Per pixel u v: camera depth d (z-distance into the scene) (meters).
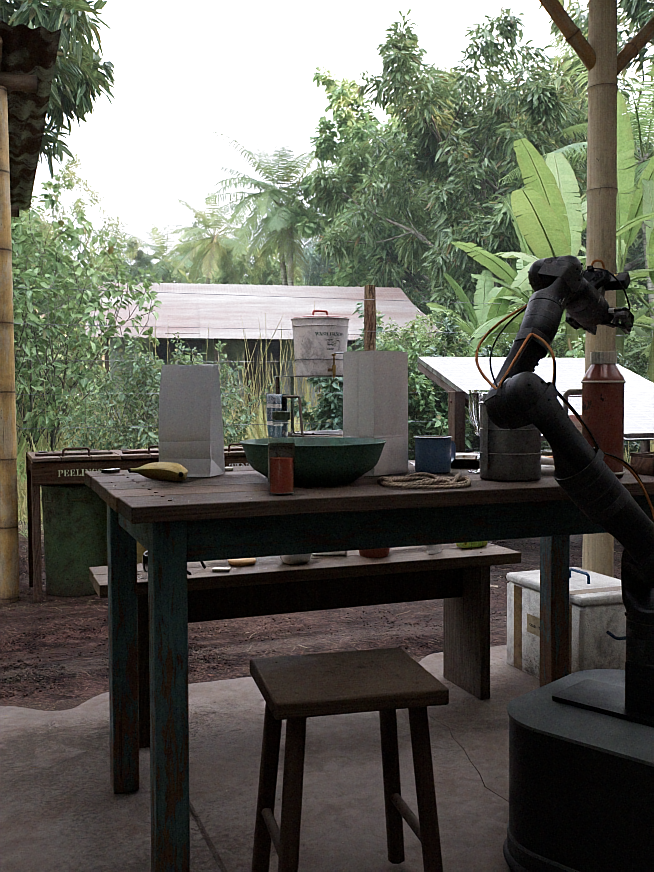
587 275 1.987
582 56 3.203
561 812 1.699
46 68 4.139
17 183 5.571
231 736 2.498
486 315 17.577
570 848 1.689
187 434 2.043
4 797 2.140
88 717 2.652
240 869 1.811
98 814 2.049
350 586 2.727
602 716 1.790
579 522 1.945
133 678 2.152
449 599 2.946
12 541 4.104
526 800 1.756
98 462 4.143
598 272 1.974
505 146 25.317
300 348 4.782
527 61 28.224
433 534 1.823
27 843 1.924
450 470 2.122
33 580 4.089
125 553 2.132
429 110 27.258
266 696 1.564
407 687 1.565
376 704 1.532
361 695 1.528
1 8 13.684
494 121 26.867
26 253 11.167
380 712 1.770
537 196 12.237
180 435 2.049
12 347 4.081
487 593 2.772
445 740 2.463
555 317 1.779
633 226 14.620
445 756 2.357
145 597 2.406
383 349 9.025
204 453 2.035
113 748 2.145
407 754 2.370
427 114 26.718
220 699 2.796
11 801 2.119
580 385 5.871
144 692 2.417
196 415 2.039
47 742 2.466
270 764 1.715
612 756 1.624
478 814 2.038
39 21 12.493
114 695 2.138
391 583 2.775
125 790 2.158
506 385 1.686
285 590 2.656
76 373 10.613
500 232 24.254
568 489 1.726
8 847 1.908
